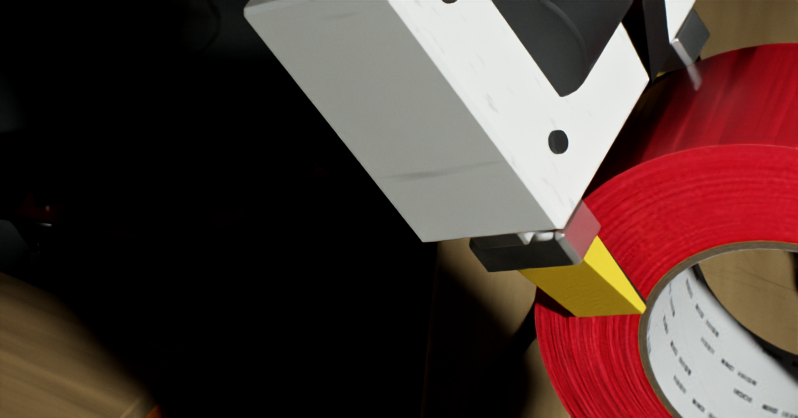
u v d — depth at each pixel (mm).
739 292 940
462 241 971
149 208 2334
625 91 503
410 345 2150
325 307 2198
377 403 2081
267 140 2042
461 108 465
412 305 2199
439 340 917
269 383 2107
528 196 478
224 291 2220
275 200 2193
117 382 988
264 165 2047
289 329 2171
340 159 2403
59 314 1027
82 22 2635
